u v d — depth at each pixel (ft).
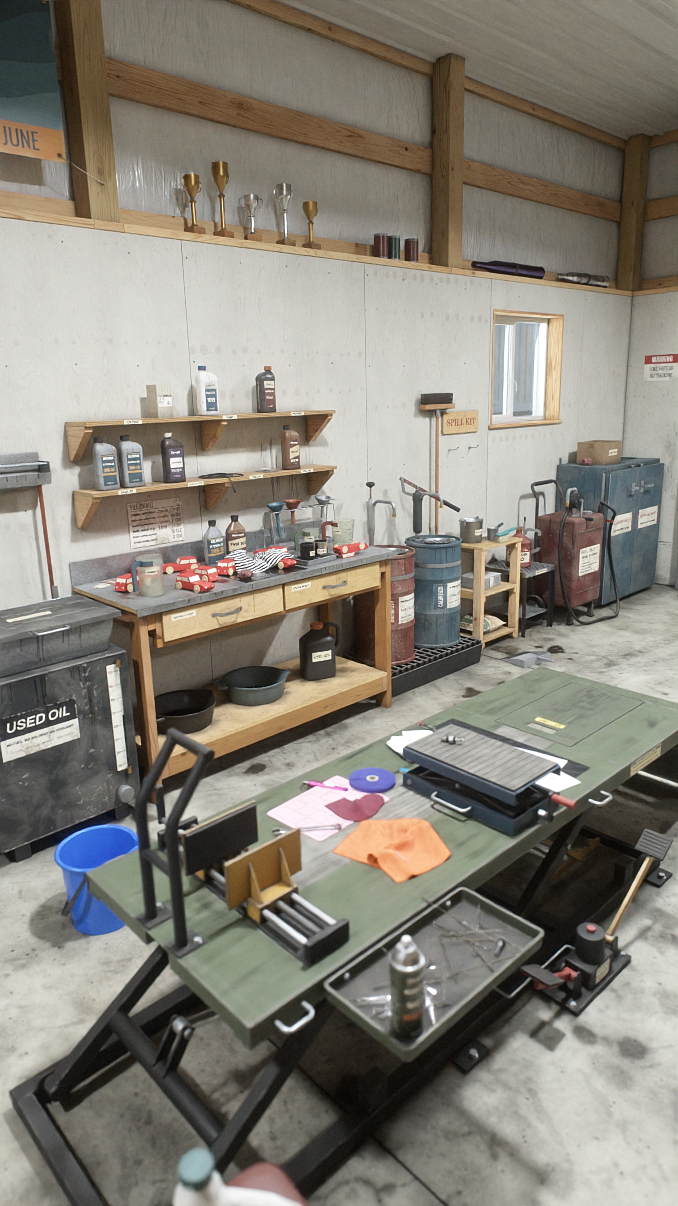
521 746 8.481
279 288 13.217
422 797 7.486
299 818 7.166
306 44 13.452
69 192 11.190
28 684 9.373
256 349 13.109
